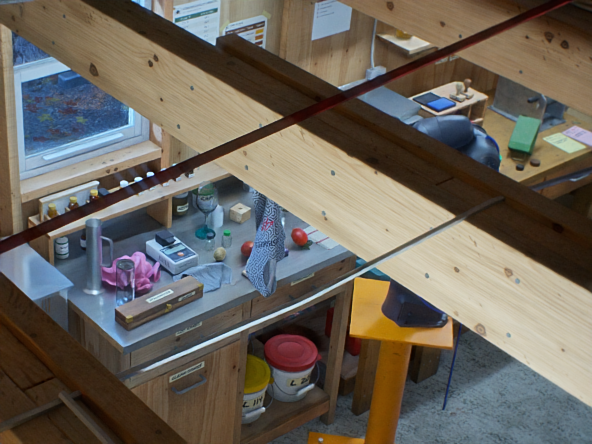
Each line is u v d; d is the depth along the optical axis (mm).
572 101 1965
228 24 4240
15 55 7213
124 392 1077
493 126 5025
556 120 5082
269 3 4324
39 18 2037
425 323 3876
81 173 4020
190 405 4045
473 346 5197
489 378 5013
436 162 1495
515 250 1336
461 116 3529
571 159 4811
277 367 4466
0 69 3619
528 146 4717
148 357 3775
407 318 3880
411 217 1454
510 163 4752
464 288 1420
